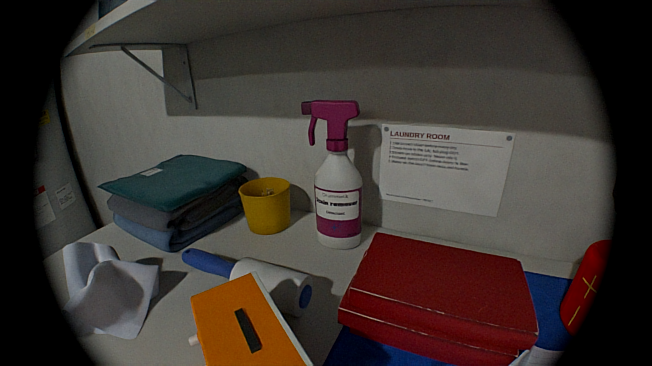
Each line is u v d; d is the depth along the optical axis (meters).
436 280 0.259
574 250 0.359
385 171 0.454
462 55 0.340
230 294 0.231
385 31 0.372
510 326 0.199
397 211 0.476
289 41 0.443
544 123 0.324
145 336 0.283
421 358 0.255
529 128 0.335
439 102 0.378
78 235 1.040
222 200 0.510
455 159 0.395
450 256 0.293
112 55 0.690
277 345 0.182
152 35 0.403
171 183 0.484
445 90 0.368
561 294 0.307
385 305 0.245
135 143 0.793
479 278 0.256
